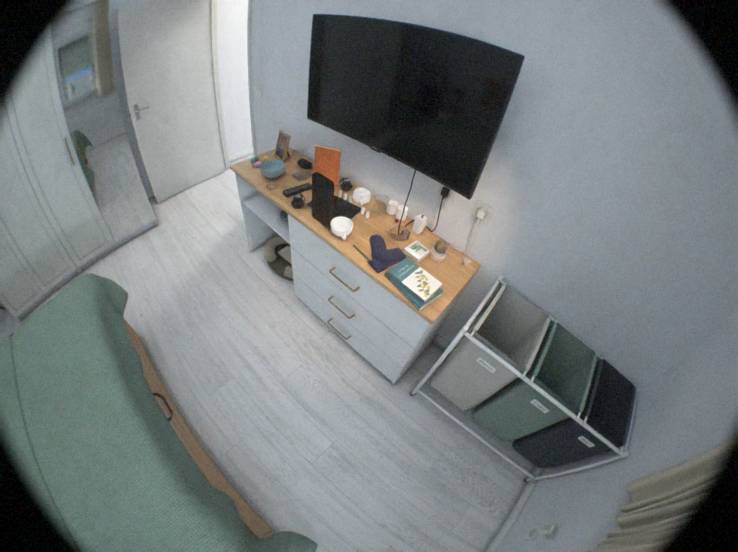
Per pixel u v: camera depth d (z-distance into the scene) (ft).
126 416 2.338
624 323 3.022
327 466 4.283
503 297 4.198
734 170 1.127
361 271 4.048
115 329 3.463
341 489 4.043
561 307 3.700
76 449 1.810
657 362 2.758
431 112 3.088
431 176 3.602
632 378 3.178
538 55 2.259
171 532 1.647
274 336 5.807
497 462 4.548
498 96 2.469
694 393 1.791
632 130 1.981
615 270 2.863
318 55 3.614
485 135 2.816
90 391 2.354
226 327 5.746
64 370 2.367
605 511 1.954
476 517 3.815
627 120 1.968
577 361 3.696
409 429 4.905
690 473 1.039
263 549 2.137
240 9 6.316
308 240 4.630
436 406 4.956
